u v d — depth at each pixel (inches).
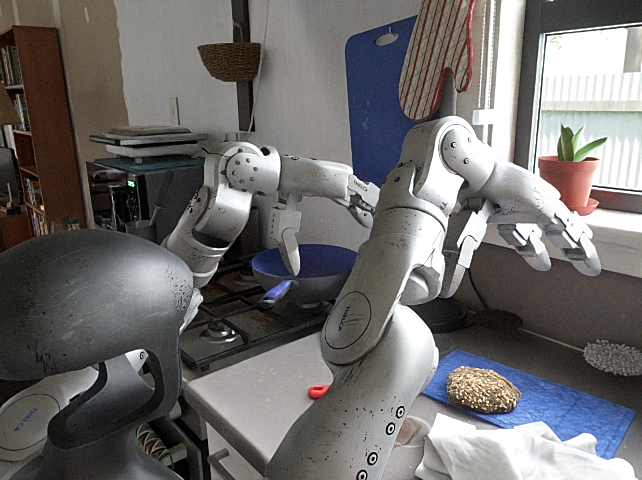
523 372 35.13
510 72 40.98
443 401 32.05
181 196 64.23
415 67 42.86
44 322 10.98
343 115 54.09
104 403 14.97
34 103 127.73
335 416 12.49
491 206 18.42
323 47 54.51
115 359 15.94
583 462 22.82
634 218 35.69
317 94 56.68
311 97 57.57
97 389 15.32
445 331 41.35
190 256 21.06
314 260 56.00
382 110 48.98
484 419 30.24
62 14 123.31
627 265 33.59
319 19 54.18
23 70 124.89
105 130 114.77
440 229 15.73
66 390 18.91
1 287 11.18
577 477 22.48
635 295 34.59
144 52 90.46
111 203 63.96
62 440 13.44
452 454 24.69
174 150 69.94
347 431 12.22
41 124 129.60
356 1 49.67
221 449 34.42
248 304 51.05
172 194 63.42
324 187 21.39
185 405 39.88
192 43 76.42
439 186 16.41
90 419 14.28
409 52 42.95
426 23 41.02
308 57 56.68
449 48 39.88
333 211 58.33
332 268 55.00
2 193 175.78
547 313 39.80
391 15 46.71
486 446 24.12
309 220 62.17
